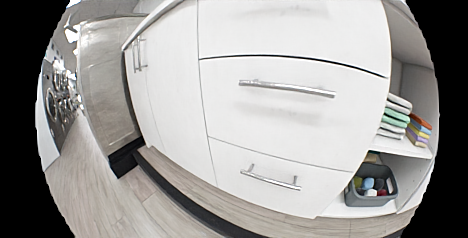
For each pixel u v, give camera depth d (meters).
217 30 0.246
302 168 0.274
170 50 0.341
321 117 0.213
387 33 0.068
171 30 0.309
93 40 0.338
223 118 0.335
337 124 0.200
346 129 0.192
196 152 0.475
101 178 0.588
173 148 0.584
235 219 0.447
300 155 0.265
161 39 0.345
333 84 0.181
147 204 0.558
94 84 0.471
